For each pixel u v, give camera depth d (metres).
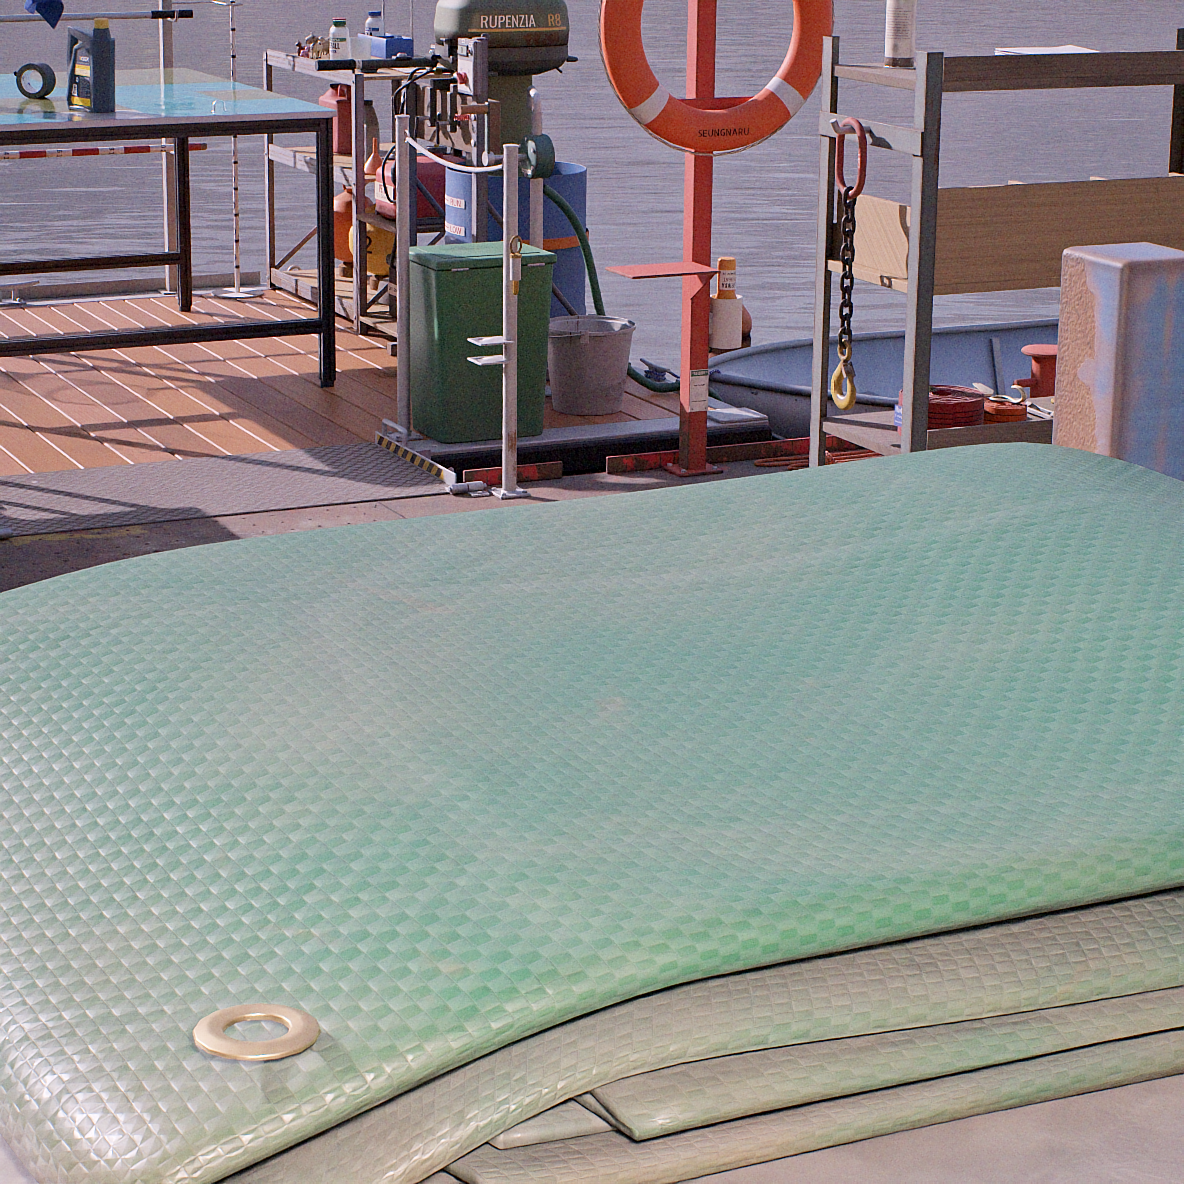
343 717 0.642
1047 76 5.814
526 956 0.518
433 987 0.514
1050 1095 0.564
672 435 8.523
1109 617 0.705
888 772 0.618
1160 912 0.586
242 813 0.598
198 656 0.690
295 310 10.467
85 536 7.231
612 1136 0.535
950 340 10.742
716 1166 0.529
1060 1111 0.570
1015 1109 0.571
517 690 0.670
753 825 0.581
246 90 9.452
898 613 0.731
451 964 0.520
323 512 7.502
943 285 5.832
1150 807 0.587
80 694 0.681
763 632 0.723
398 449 8.111
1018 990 0.555
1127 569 0.736
